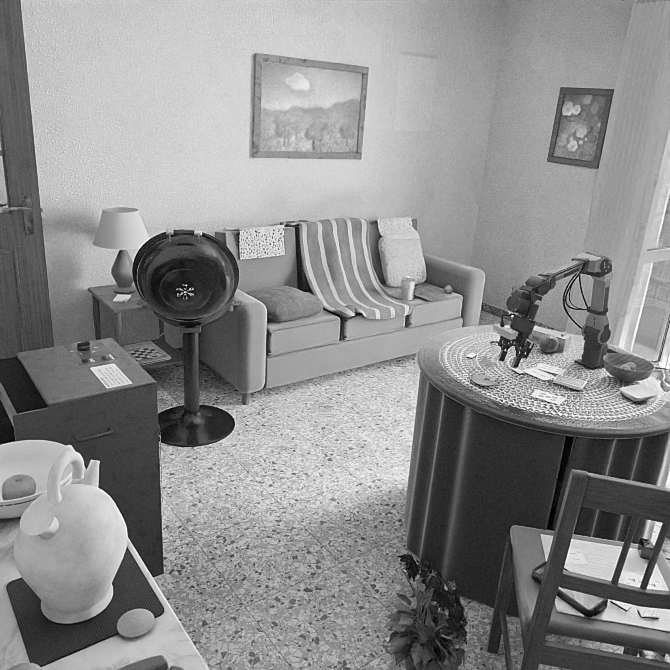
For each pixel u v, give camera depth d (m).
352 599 2.166
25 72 2.864
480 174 5.181
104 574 0.943
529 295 2.029
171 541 2.389
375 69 4.251
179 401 3.476
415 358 4.287
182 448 3.018
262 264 3.819
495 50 4.847
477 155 5.090
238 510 2.593
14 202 3.010
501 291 5.234
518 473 1.973
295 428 3.270
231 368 3.417
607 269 2.147
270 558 2.333
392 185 4.658
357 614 2.103
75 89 3.211
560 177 4.629
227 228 3.789
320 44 3.949
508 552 1.848
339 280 3.988
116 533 0.960
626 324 3.739
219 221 3.919
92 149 3.349
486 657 1.970
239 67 3.686
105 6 3.174
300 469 2.910
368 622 2.074
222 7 3.519
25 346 3.246
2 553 1.111
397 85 4.401
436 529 2.245
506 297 5.202
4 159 2.933
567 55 4.437
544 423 1.880
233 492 2.708
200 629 2.004
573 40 4.384
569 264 2.112
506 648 1.786
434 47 4.489
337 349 3.716
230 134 3.782
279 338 3.449
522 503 1.991
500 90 4.935
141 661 0.856
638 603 1.357
